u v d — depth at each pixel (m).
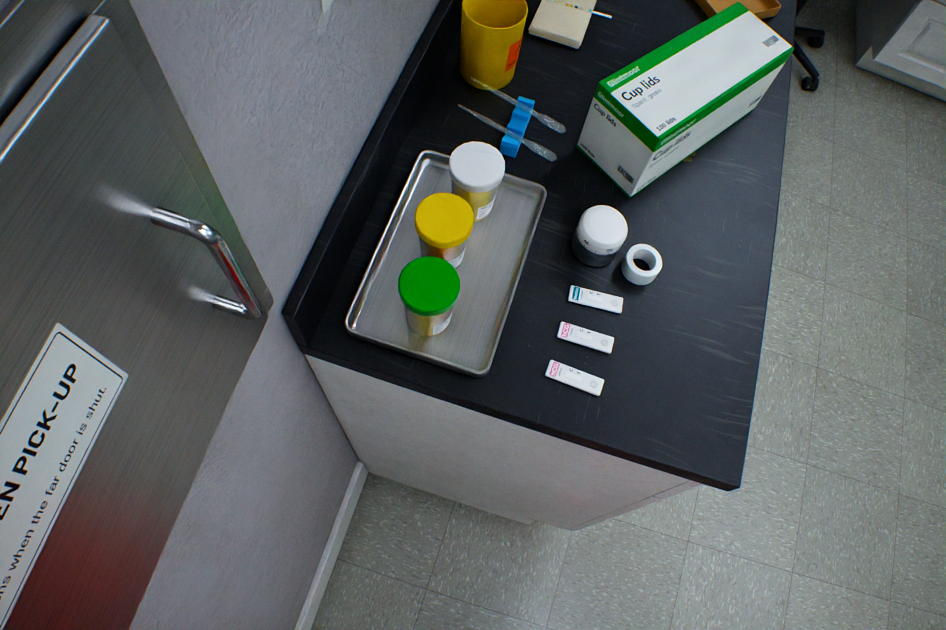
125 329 0.354
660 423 0.745
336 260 0.736
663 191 0.872
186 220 0.344
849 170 2.113
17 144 0.235
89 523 0.373
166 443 0.448
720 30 0.828
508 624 1.468
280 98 0.494
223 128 0.425
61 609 0.365
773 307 1.868
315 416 0.939
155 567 0.531
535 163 0.867
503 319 0.751
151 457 0.431
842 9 2.455
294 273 0.663
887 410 1.780
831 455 1.710
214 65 0.387
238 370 0.544
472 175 0.732
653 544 1.573
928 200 2.108
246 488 0.720
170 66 0.343
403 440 1.069
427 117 0.879
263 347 0.641
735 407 0.763
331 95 0.597
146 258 0.353
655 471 0.776
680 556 1.567
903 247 2.014
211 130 0.411
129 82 0.288
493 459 0.988
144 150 0.318
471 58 0.859
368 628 1.433
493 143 0.873
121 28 0.286
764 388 1.765
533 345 0.766
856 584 1.580
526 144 0.878
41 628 0.348
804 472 1.683
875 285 1.942
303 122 0.555
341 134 0.662
